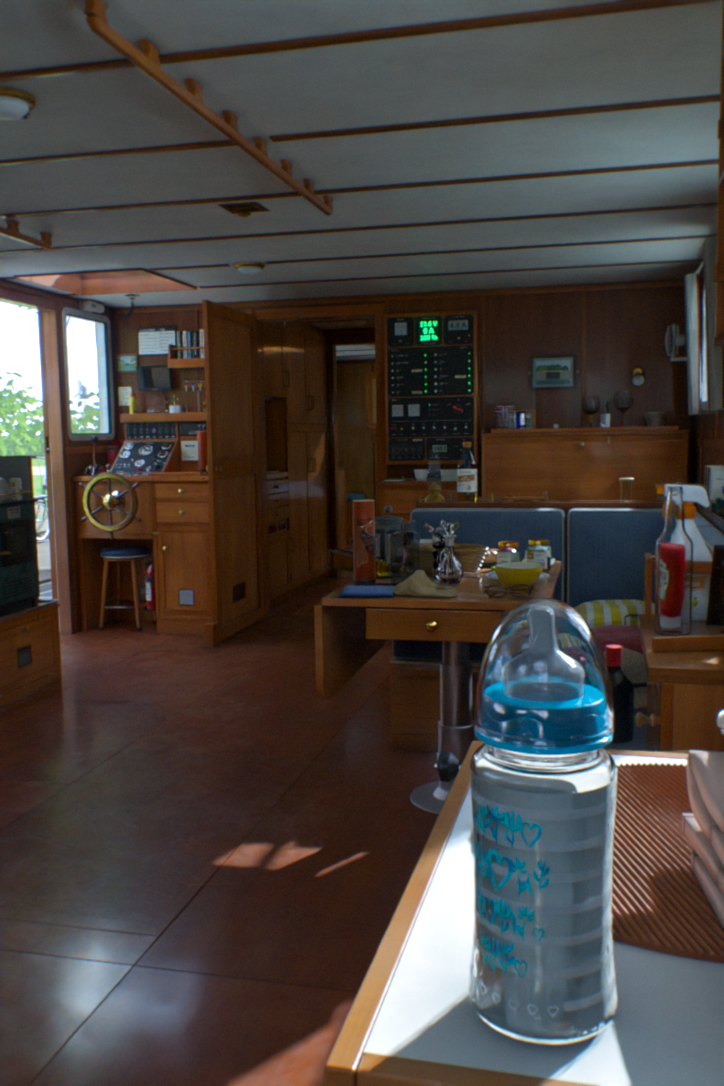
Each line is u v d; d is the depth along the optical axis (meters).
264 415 6.350
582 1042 0.426
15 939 2.330
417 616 2.697
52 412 5.829
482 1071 0.406
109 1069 1.844
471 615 2.662
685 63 2.305
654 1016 0.444
